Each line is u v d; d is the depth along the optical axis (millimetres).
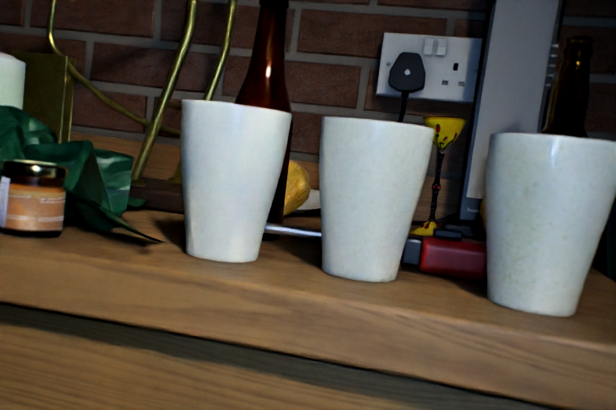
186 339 458
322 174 477
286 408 444
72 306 447
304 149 1035
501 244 437
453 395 418
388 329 399
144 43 1091
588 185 411
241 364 449
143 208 760
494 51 878
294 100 1035
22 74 750
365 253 465
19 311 486
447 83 951
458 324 390
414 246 532
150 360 465
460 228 862
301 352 412
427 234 812
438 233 532
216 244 478
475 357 388
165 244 529
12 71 736
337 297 408
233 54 1058
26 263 453
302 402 441
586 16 937
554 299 427
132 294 436
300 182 796
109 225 549
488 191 448
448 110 983
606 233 921
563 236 417
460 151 983
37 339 484
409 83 936
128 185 634
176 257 478
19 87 747
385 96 993
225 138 461
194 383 458
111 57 1101
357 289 439
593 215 417
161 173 1073
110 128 1109
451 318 392
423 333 394
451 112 982
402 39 958
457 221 911
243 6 1045
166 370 462
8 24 1142
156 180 896
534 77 869
